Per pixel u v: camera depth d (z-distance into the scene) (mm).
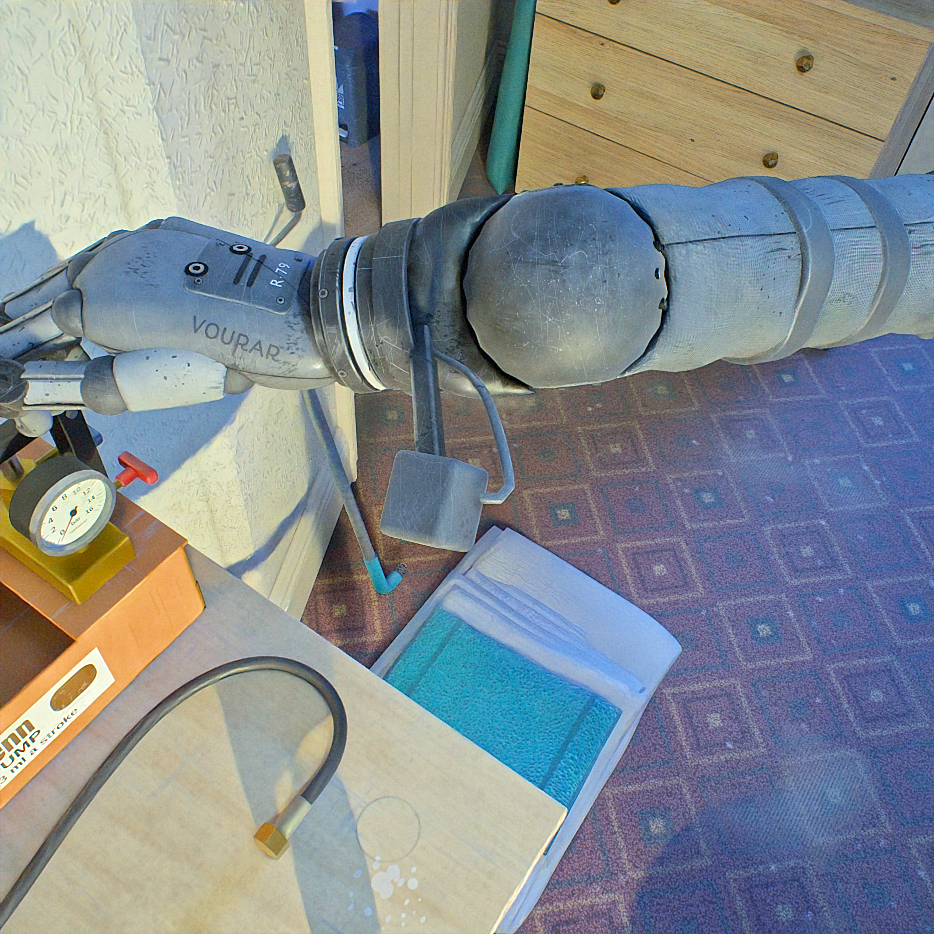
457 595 1791
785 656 1775
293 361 333
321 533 1790
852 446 2135
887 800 1607
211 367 333
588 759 1573
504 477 268
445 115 2244
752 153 2088
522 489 1998
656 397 2199
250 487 1368
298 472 1618
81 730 775
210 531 1311
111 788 746
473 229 323
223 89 1001
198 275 333
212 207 1034
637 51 2094
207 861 715
